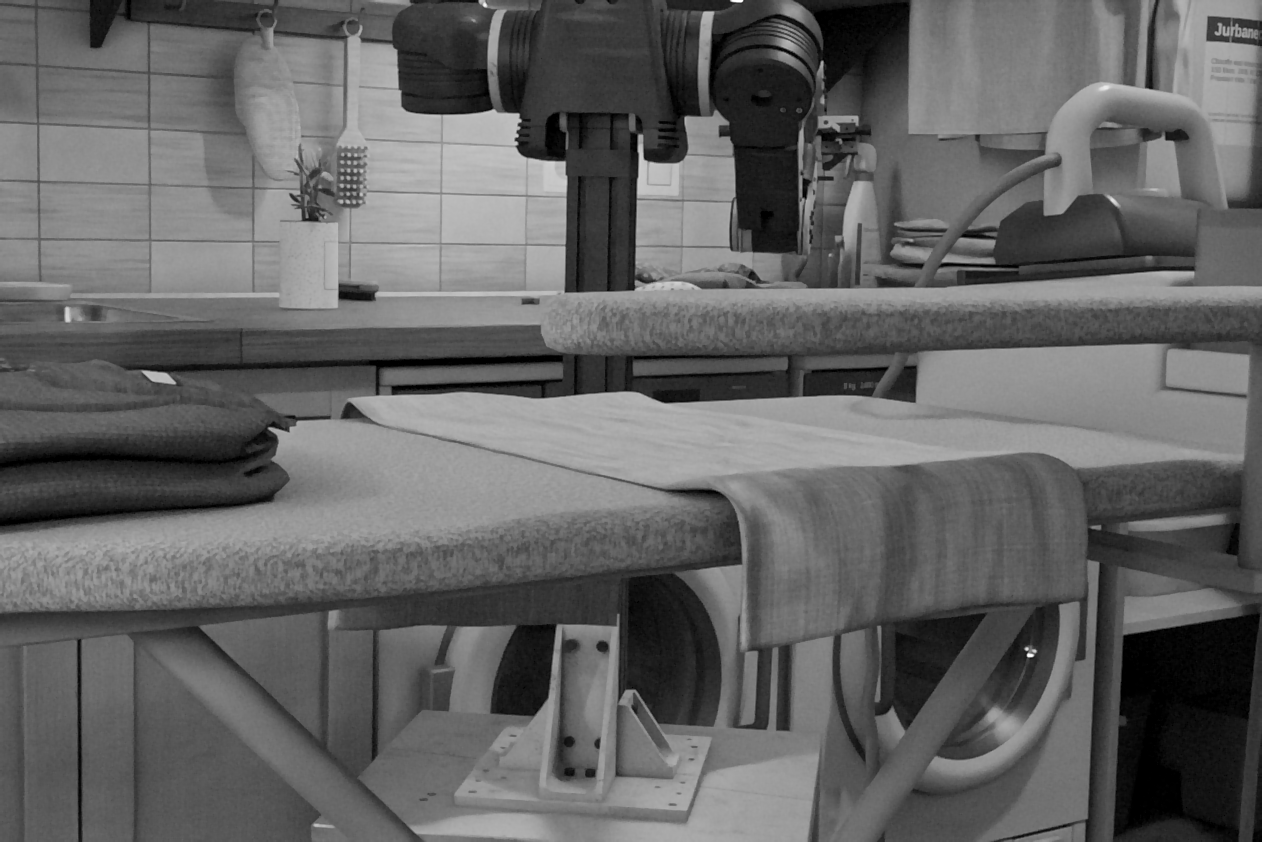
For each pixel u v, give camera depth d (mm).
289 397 2045
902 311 813
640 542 824
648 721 1888
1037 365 1305
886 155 3234
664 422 1139
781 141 1798
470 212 2852
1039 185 2952
